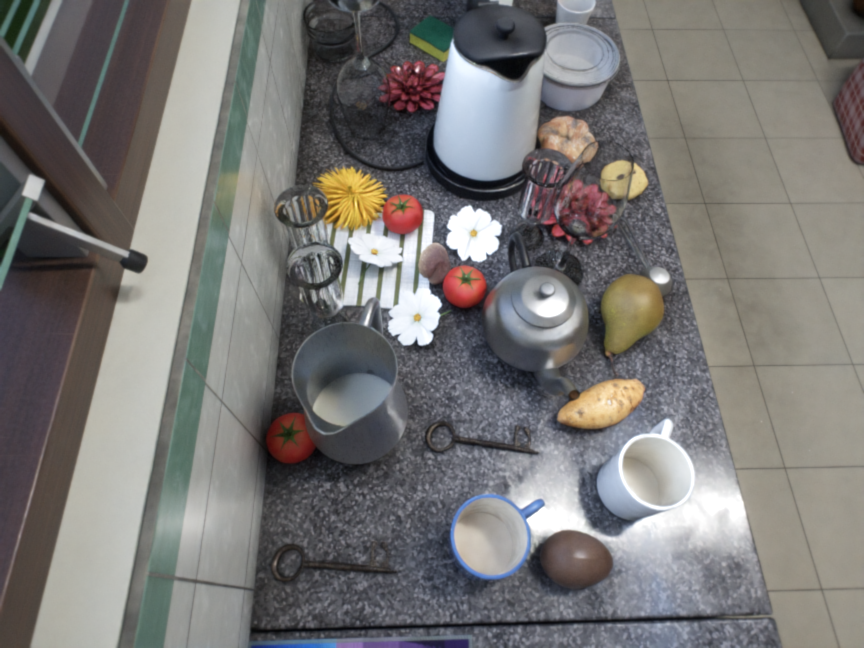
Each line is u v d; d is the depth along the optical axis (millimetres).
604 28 1069
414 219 808
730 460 708
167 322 453
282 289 789
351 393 689
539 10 1087
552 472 696
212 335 500
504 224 861
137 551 378
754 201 1990
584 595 636
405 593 632
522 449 701
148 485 399
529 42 714
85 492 393
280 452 658
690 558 656
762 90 2240
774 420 1634
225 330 542
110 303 449
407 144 927
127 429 414
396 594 632
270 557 645
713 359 1715
